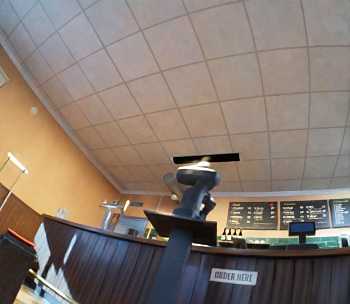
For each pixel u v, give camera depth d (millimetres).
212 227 863
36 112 3299
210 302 1064
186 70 2384
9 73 2694
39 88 3220
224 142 3157
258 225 3482
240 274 1120
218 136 3096
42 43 2420
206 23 1857
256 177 3592
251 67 2112
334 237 2697
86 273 1512
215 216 4013
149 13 1897
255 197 3934
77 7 1922
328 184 3163
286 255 1037
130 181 4959
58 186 3749
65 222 1975
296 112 2357
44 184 3453
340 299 726
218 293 1088
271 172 3373
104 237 1720
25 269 910
